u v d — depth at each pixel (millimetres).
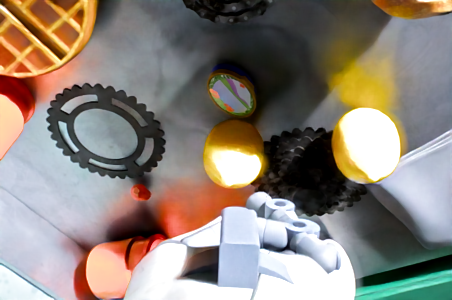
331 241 551
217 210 554
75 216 602
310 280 182
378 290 603
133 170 525
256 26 389
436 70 392
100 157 519
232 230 169
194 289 165
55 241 615
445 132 433
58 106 477
